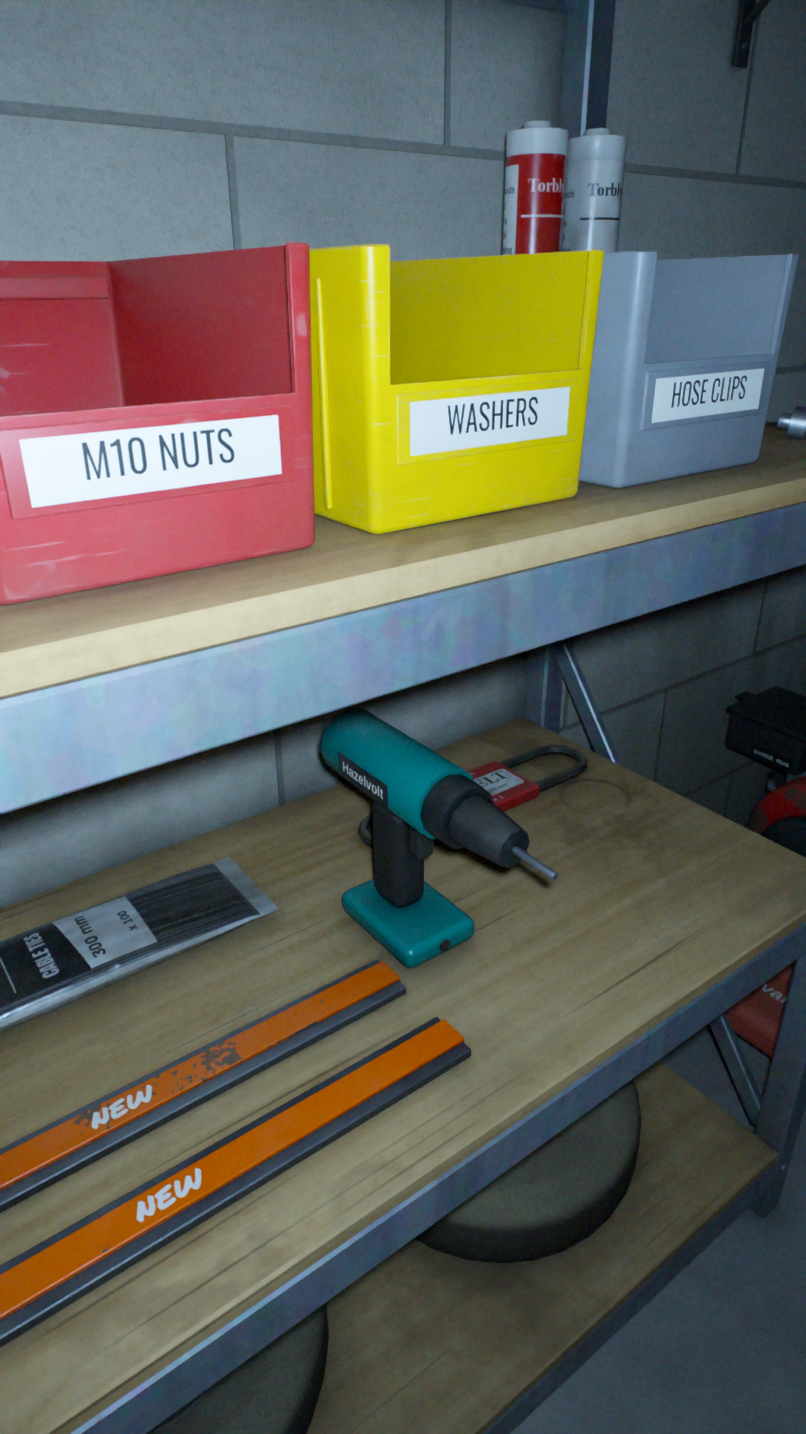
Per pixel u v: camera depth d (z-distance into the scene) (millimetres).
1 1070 637
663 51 924
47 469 321
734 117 1017
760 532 530
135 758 332
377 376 392
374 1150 574
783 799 1231
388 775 675
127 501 343
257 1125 583
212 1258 511
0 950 712
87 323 524
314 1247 517
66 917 753
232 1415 699
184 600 340
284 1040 647
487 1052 647
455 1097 611
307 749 968
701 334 601
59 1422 438
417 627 393
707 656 1385
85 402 538
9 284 488
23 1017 665
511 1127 607
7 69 601
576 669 1074
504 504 466
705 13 940
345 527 442
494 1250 863
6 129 613
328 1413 769
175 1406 488
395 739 699
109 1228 515
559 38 846
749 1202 992
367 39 738
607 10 818
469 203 850
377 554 396
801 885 823
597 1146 915
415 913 748
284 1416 707
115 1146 573
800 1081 949
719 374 529
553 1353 810
